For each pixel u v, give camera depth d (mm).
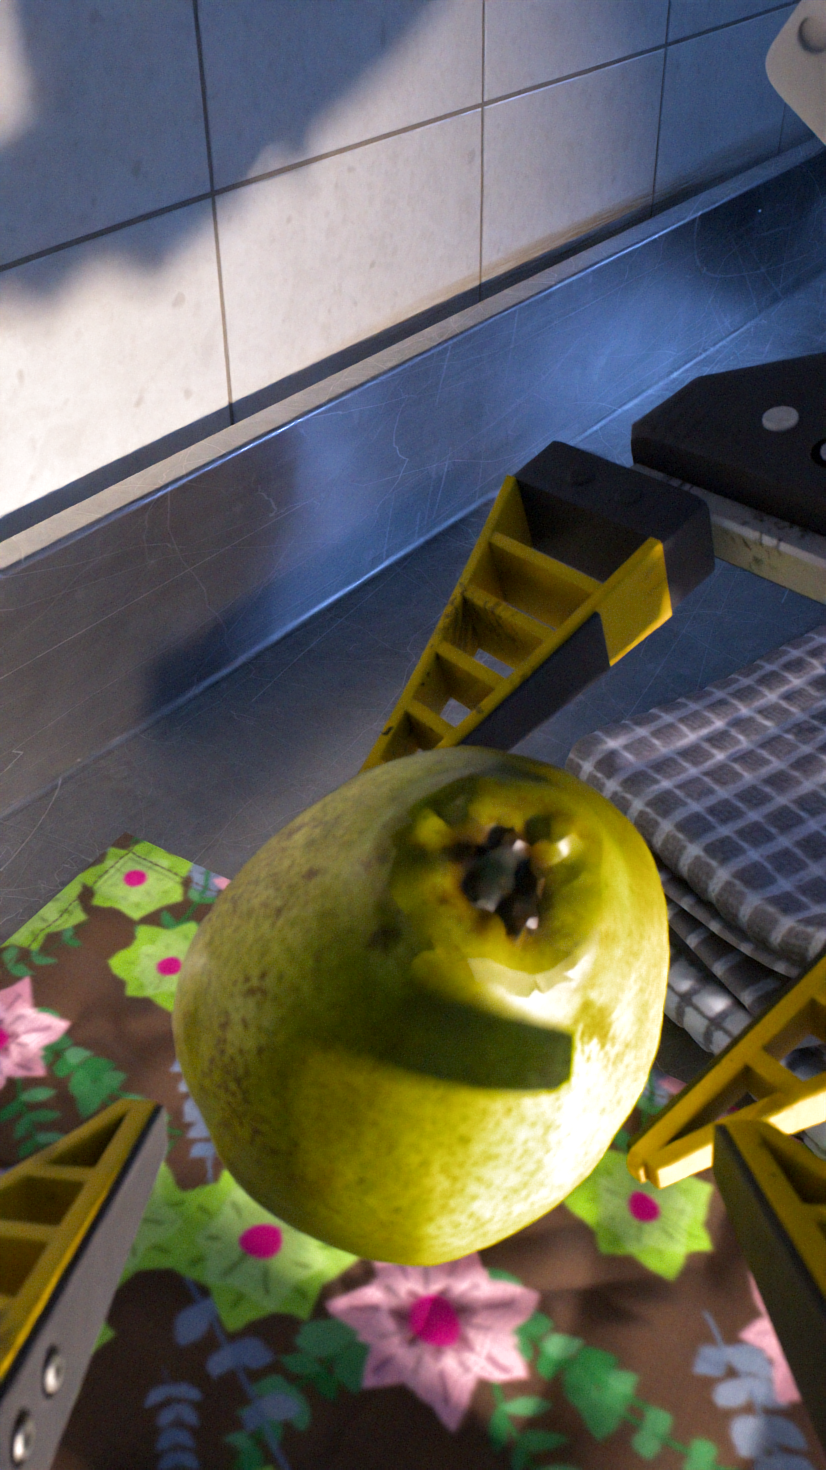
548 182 613
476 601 200
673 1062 318
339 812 144
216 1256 297
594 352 628
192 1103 339
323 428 501
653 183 687
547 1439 244
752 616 484
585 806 130
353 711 480
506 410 590
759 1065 132
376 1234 131
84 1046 363
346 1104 125
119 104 424
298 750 466
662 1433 239
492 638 204
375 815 137
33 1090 353
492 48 544
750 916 287
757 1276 92
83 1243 98
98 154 427
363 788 146
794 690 344
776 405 187
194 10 429
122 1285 295
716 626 483
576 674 190
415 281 570
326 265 526
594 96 613
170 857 427
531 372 593
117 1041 363
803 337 721
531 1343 261
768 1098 130
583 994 120
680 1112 134
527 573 203
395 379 521
